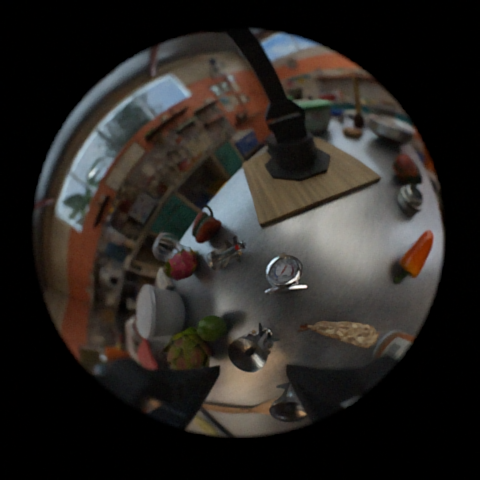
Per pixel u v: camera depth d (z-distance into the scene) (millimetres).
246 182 370
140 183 1242
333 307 109
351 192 161
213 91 995
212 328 140
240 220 296
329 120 324
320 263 153
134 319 325
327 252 154
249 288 199
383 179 110
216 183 2017
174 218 1374
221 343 160
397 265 60
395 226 78
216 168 1563
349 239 137
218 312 202
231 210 336
